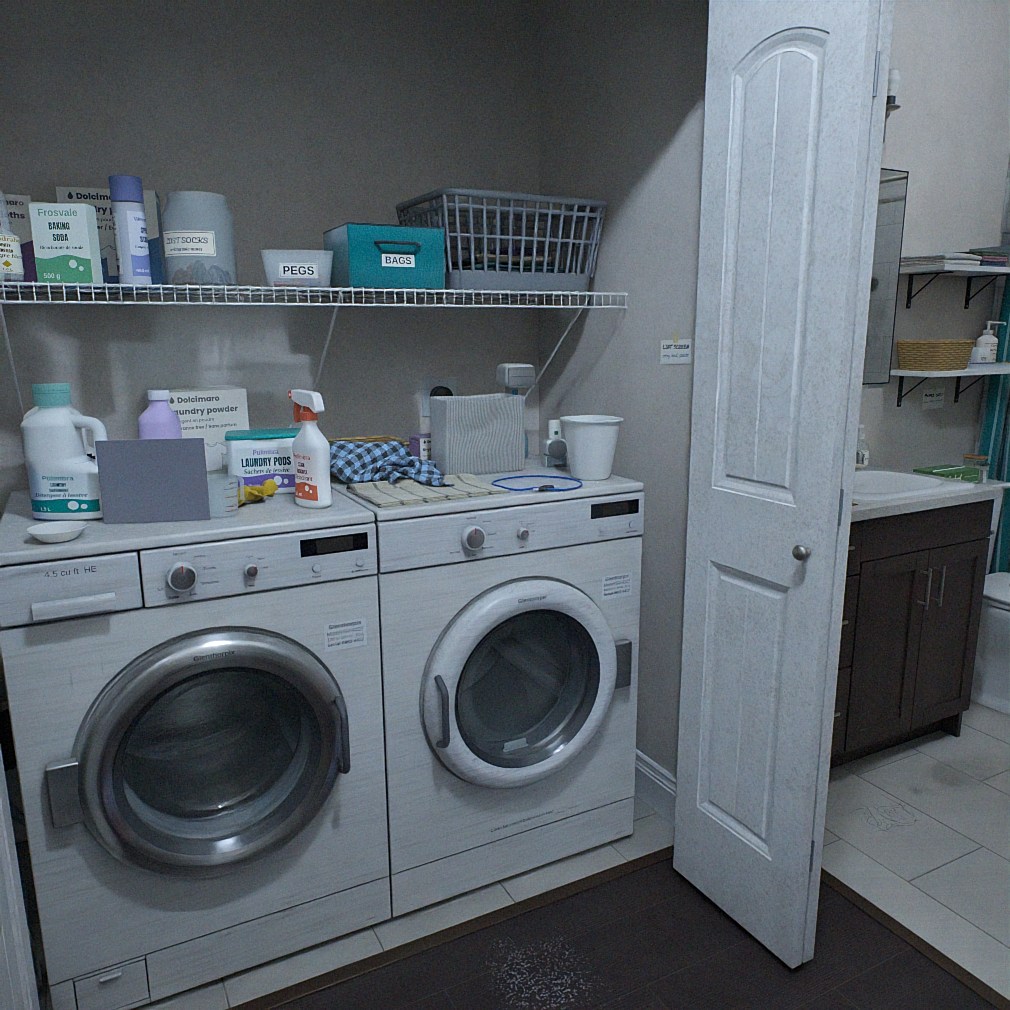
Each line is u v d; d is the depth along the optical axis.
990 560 3.194
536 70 2.498
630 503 1.983
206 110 2.101
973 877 2.048
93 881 1.559
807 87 1.469
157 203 1.952
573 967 1.767
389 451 2.041
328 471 1.723
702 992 1.698
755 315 1.634
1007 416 3.258
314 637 1.676
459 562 1.804
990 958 1.785
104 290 1.847
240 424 2.035
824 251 1.468
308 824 1.701
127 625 1.502
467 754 1.851
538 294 2.264
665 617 2.229
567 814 2.081
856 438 1.522
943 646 2.592
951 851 2.151
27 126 1.932
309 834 1.753
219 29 2.081
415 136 2.363
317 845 1.767
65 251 1.651
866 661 2.424
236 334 2.235
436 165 2.408
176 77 2.056
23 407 2.033
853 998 1.680
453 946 1.830
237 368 2.252
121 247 1.732
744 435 1.695
